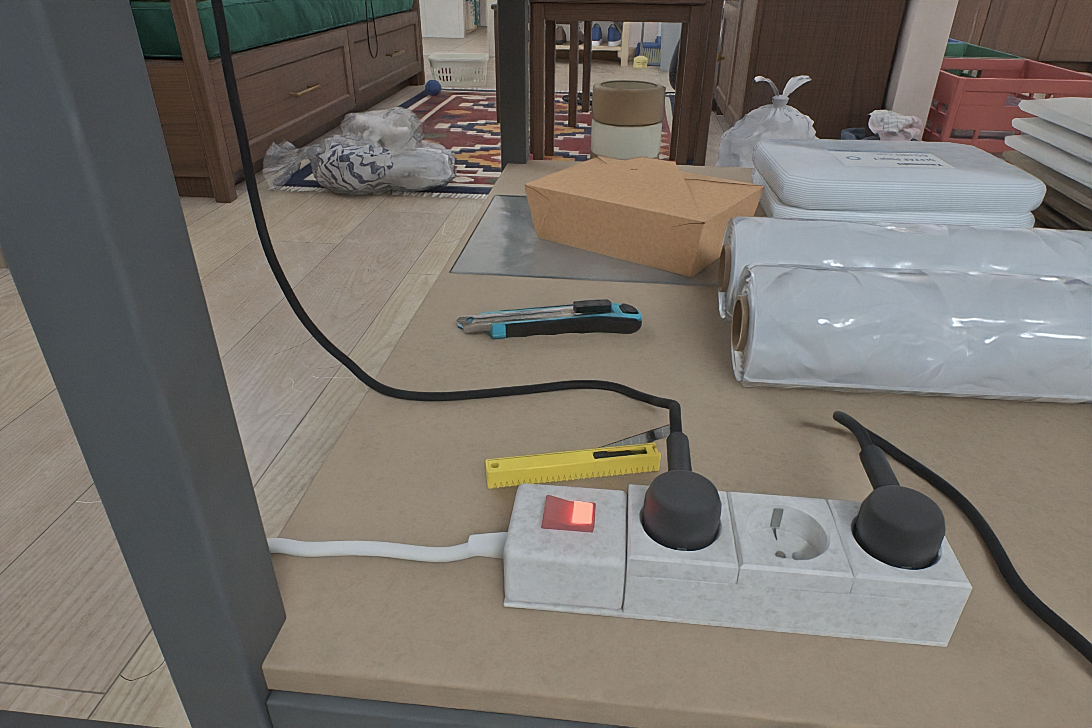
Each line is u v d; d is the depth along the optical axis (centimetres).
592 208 75.9
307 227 162.2
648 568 33.7
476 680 32.4
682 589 34.1
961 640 34.6
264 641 33.1
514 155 111.5
